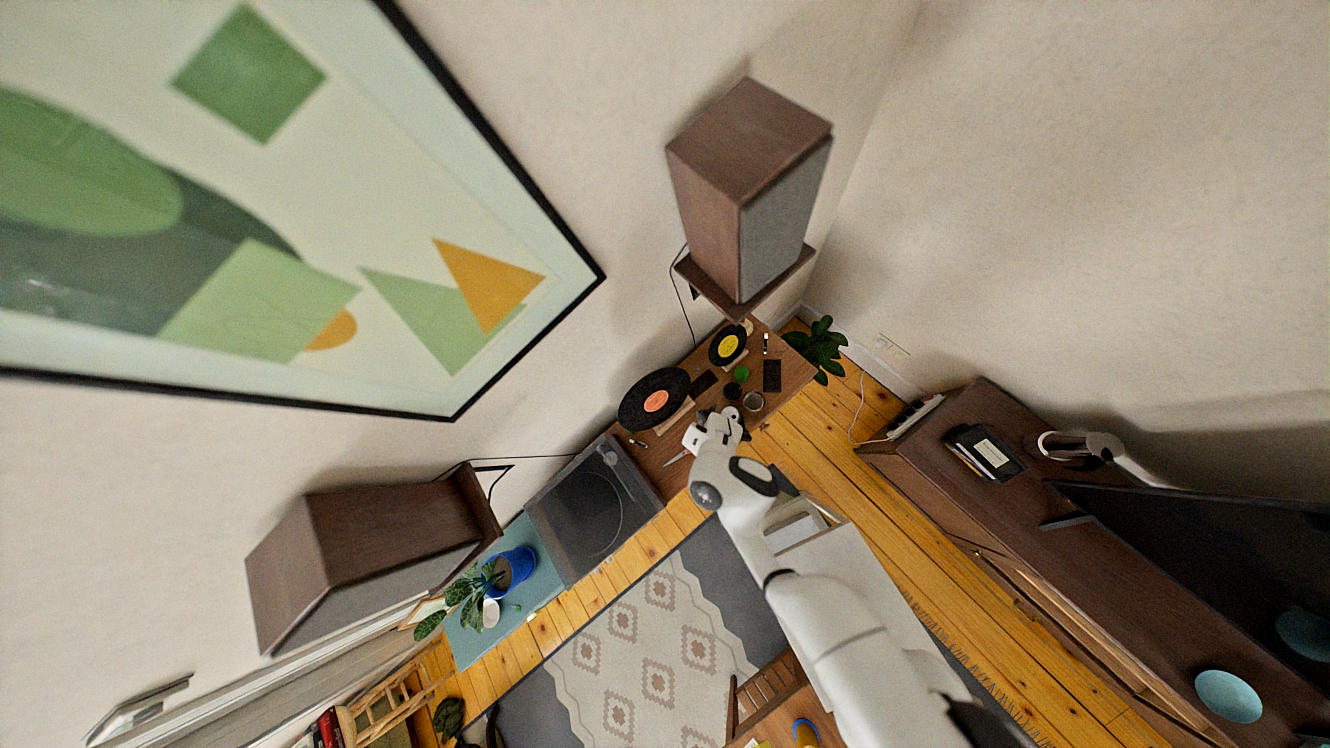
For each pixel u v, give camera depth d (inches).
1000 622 51.12
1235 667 30.45
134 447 12.47
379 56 9.12
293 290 11.76
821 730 41.57
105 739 23.56
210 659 26.25
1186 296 22.81
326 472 19.57
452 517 25.22
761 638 60.05
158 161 8.11
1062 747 46.04
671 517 70.77
